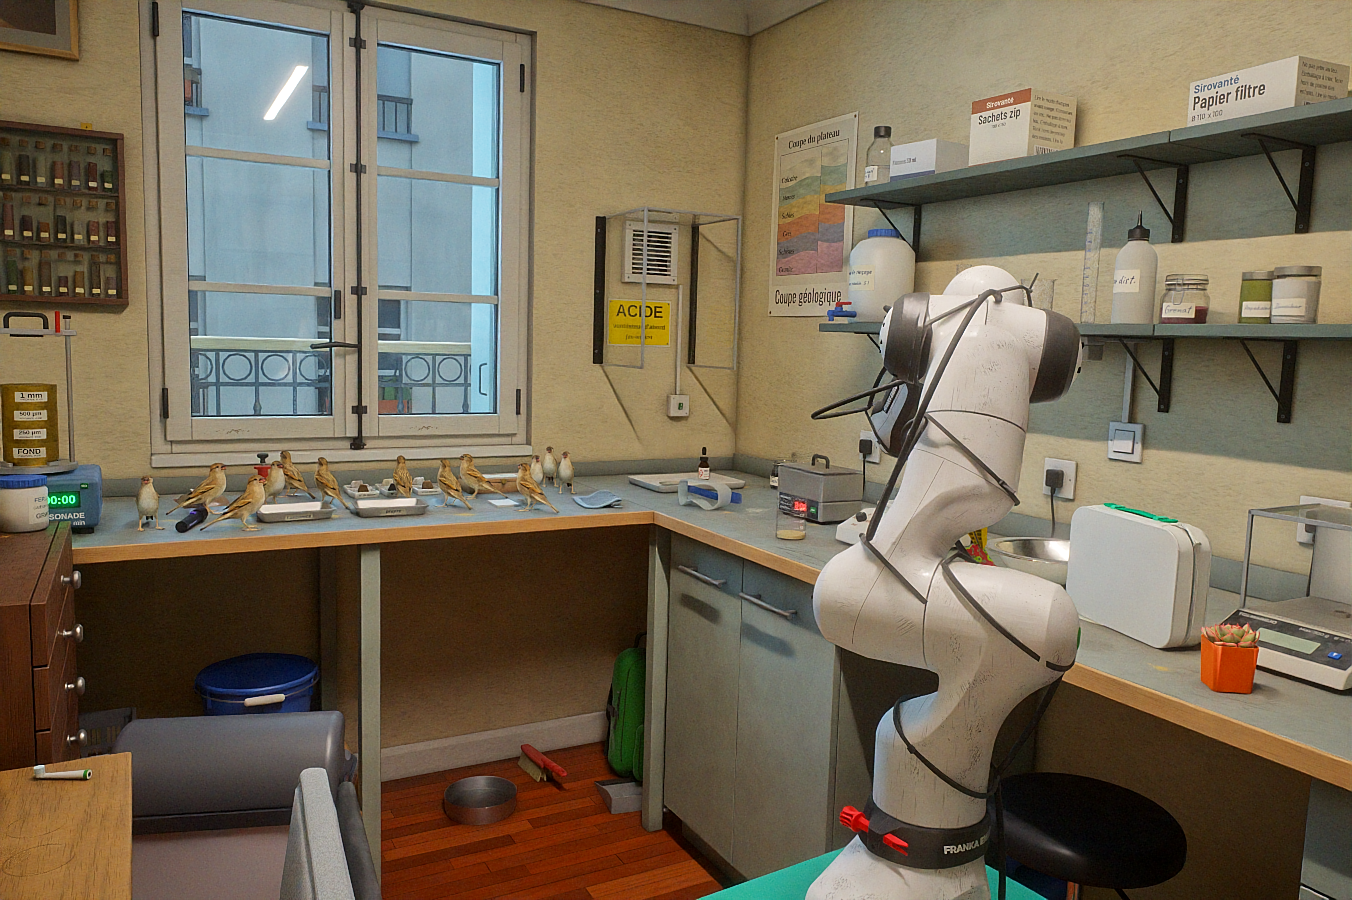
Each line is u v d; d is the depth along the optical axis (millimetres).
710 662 2420
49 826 1191
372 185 2799
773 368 3233
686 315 3306
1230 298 1883
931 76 2565
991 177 2158
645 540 3324
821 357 3006
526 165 3031
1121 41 2074
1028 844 1606
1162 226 2003
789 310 3138
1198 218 1935
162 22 2510
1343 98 1495
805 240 3055
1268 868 1847
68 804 1246
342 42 2720
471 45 2890
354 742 2923
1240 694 1312
